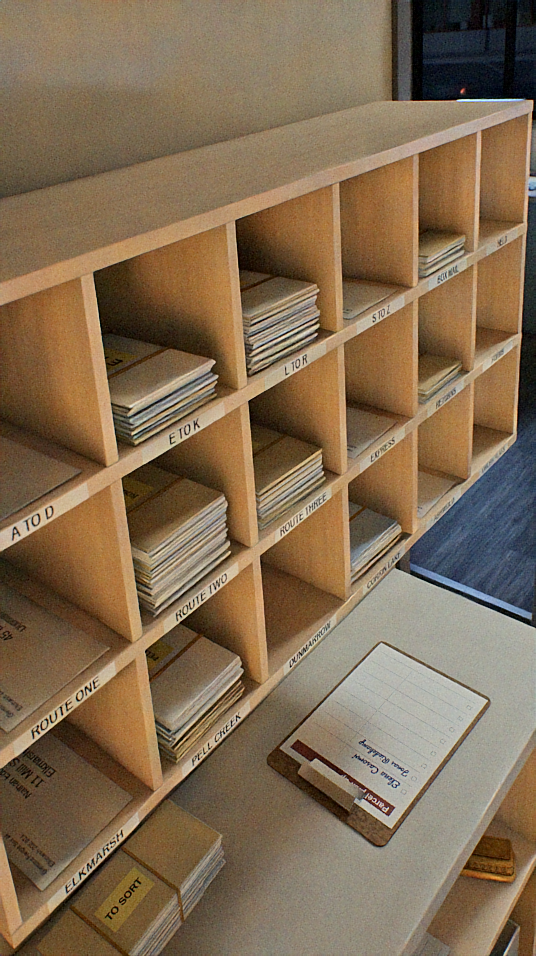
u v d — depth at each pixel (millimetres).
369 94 1255
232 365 727
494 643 1389
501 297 1213
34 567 769
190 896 1016
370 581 988
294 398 909
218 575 756
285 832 1106
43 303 617
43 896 660
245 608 825
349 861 1060
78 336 598
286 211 835
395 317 973
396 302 917
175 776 758
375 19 1232
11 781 762
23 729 609
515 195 1151
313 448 870
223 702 813
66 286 589
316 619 929
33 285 544
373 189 940
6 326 666
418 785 1147
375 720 1258
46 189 824
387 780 1159
